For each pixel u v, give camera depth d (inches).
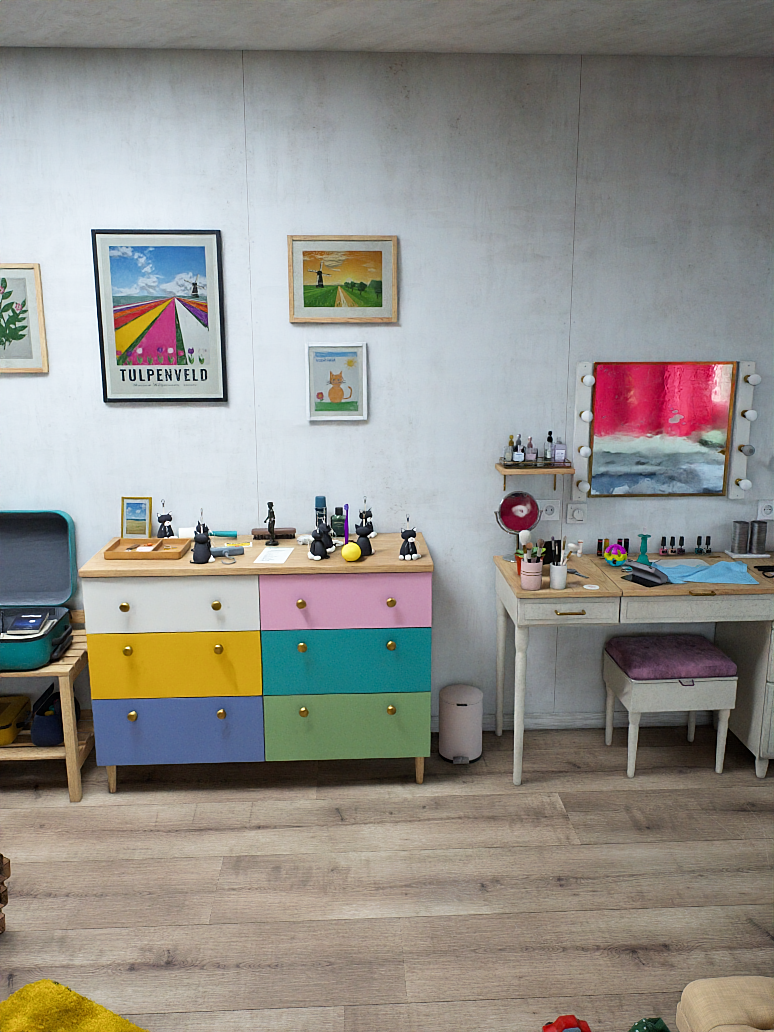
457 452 133.40
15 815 119.05
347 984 88.73
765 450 135.89
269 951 93.37
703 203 127.33
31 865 108.15
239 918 98.52
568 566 130.57
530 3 102.28
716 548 138.97
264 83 120.75
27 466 130.44
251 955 92.79
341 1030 82.99
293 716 121.67
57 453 130.25
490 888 103.64
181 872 106.73
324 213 124.87
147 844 112.43
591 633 140.99
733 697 126.44
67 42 116.41
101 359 126.78
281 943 94.57
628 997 86.97
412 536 119.18
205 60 119.73
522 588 119.73
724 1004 65.91
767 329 131.82
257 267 125.99
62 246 123.97
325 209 124.76
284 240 125.38
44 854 110.37
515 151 124.41
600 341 130.89
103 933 96.15
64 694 118.62
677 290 129.85
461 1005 85.99
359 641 119.78
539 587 119.23
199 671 119.50
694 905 100.58
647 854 110.17
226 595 117.37
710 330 131.40
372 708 122.03
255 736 122.02
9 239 123.40
